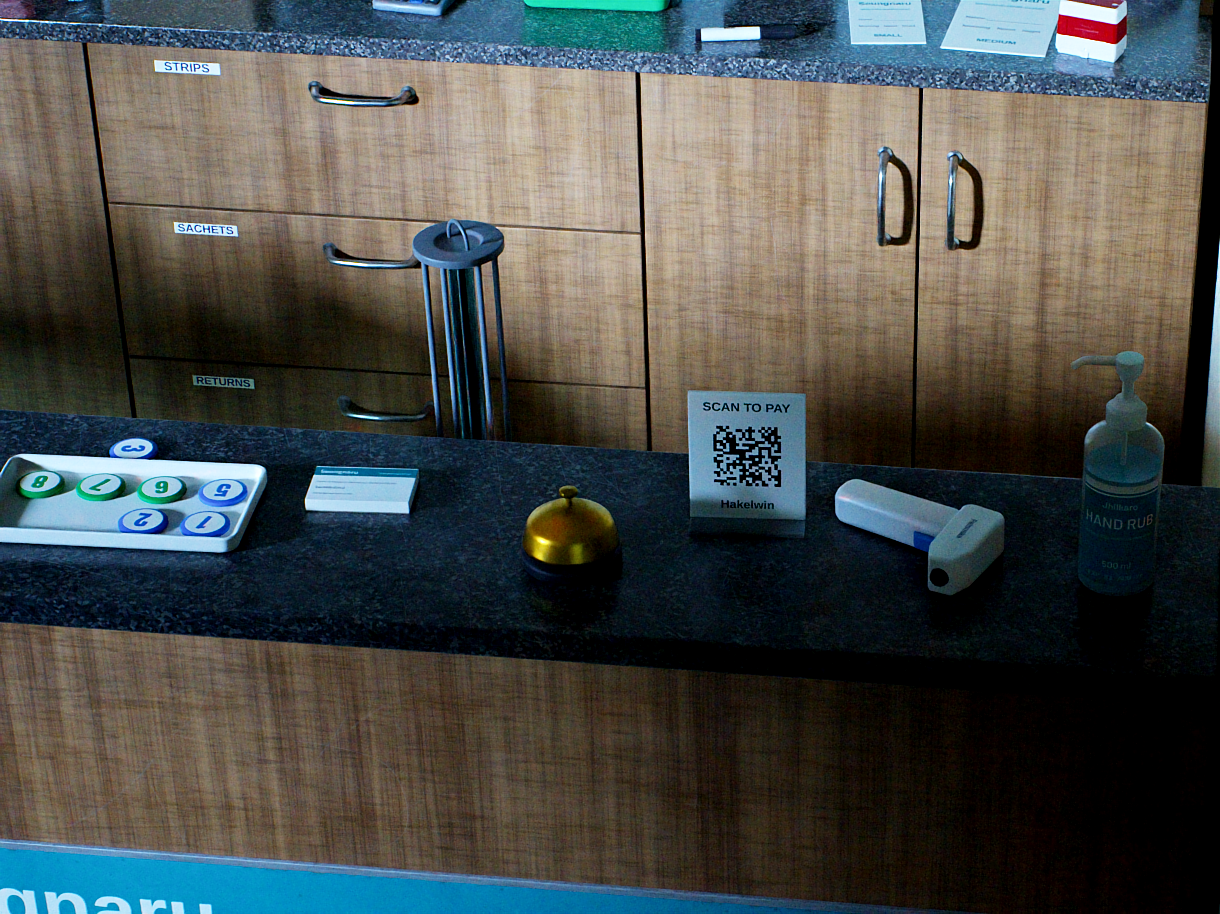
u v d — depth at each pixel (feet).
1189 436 15.729
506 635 8.237
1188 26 13.617
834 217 13.698
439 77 13.534
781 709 8.638
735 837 8.899
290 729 8.857
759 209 13.716
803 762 8.729
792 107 13.434
